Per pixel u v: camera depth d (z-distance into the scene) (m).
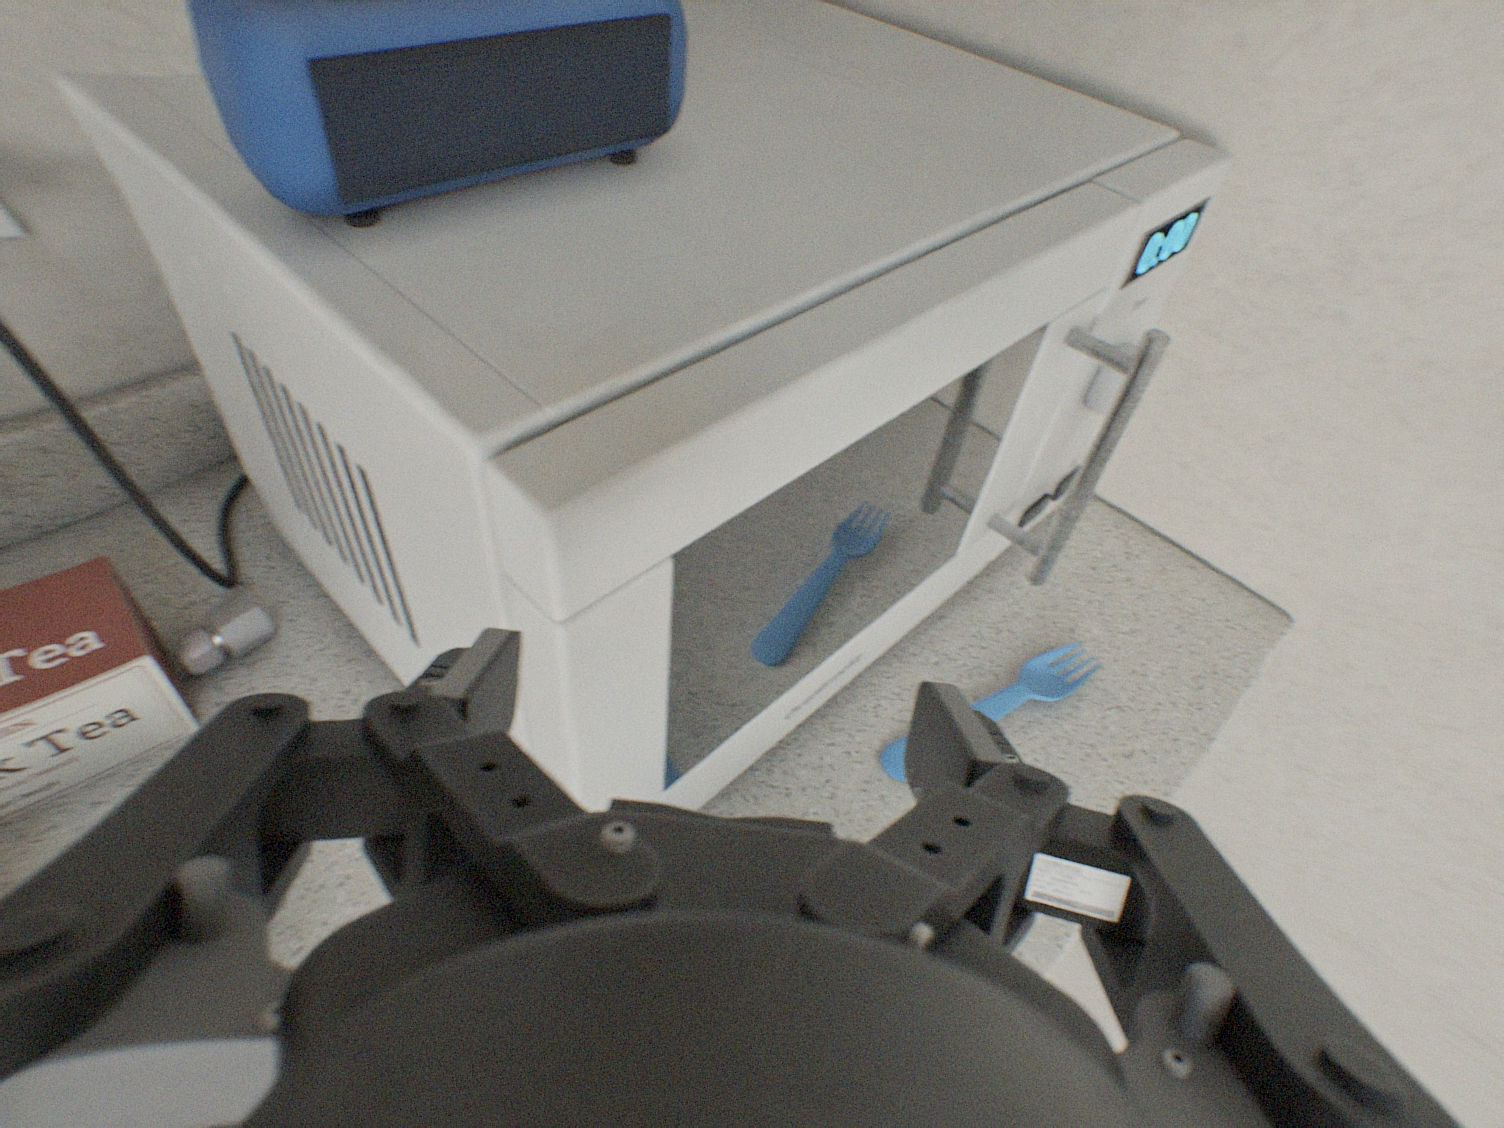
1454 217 0.420
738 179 0.345
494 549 0.247
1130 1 0.468
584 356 0.250
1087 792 0.462
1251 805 0.672
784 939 0.052
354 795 0.124
